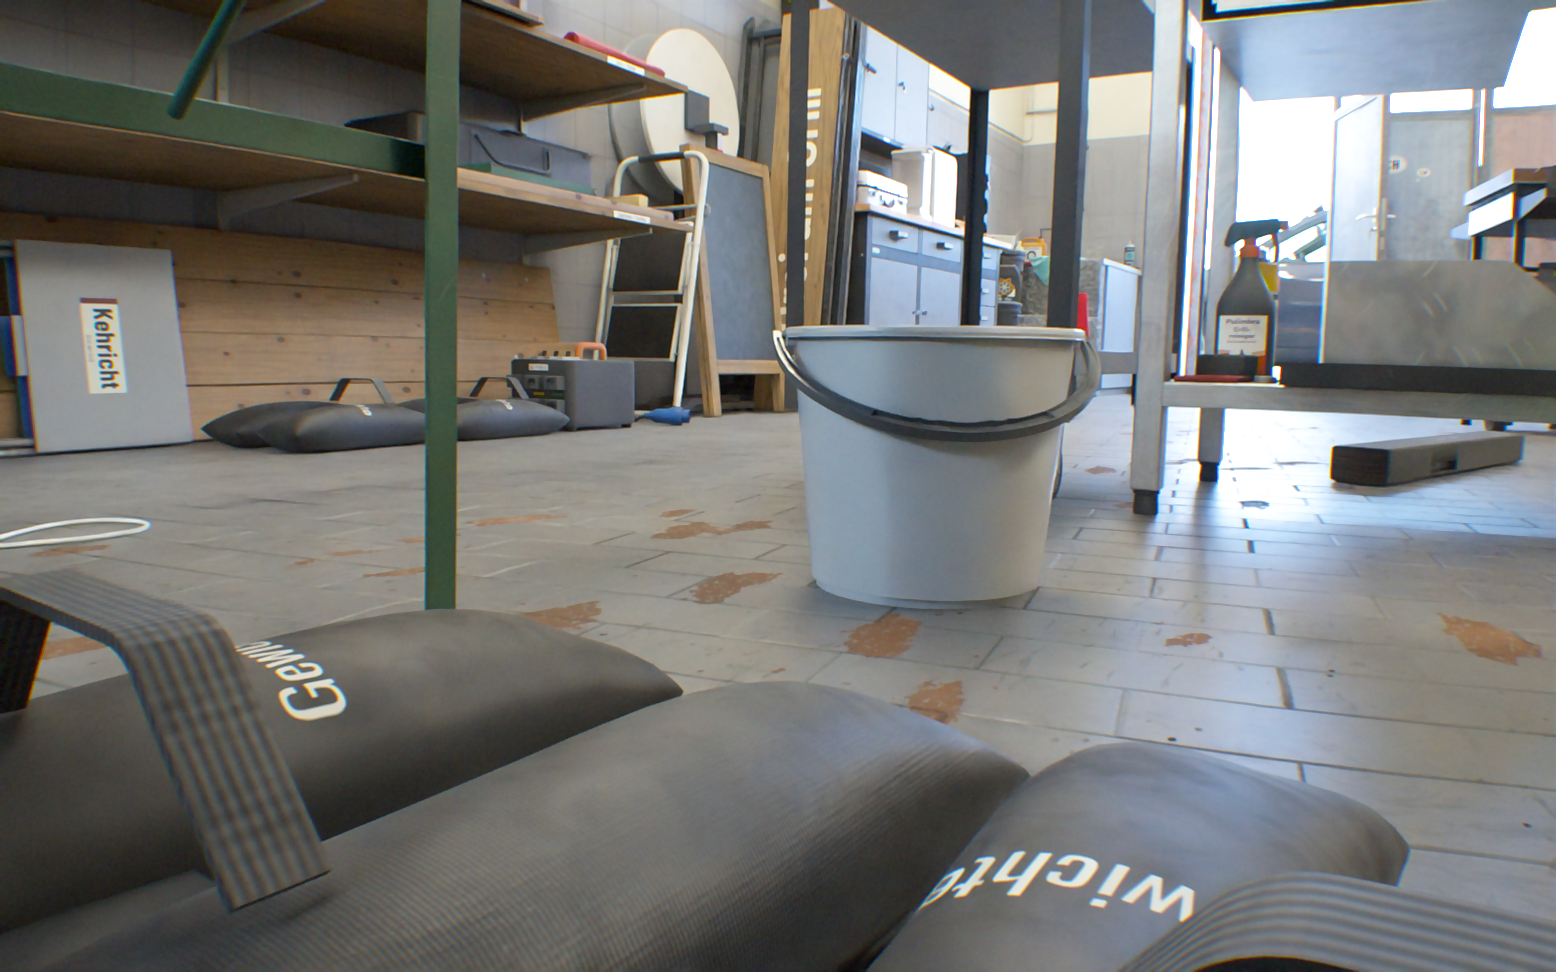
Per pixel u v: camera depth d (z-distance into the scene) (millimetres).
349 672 424
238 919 237
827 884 331
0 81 418
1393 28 1414
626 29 3843
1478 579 1084
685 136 3913
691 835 296
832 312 4317
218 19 439
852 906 345
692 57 3916
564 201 2815
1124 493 1760
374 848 266
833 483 938
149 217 2448
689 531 1305
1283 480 1997
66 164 2151
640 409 3874
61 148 1973
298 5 2377
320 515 1385
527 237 3466
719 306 3787
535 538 1239
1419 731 628
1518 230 3480
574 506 1504
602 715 512
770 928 302
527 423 2700
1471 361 1267
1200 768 338
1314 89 1771
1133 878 250
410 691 435
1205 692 704
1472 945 121
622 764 315
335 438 2216
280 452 2204
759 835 314
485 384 3149
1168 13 1434
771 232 4104
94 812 327
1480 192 3823
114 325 2190
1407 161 6635
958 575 910
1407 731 628
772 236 4109
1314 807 329
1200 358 1585
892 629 849
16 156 2046
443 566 630
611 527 1324
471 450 2321
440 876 254
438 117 592
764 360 4019
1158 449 1493
